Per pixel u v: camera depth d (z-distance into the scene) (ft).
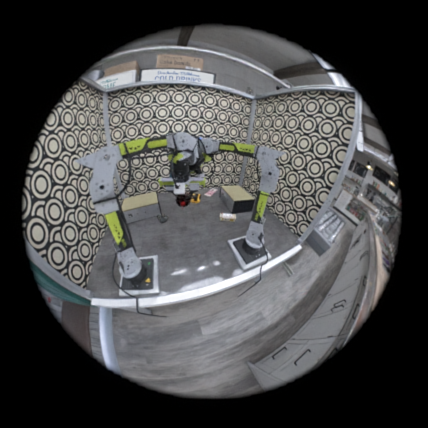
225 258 1.656
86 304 1.556
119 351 1.008
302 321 2.076
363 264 1.501
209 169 3.349
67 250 0.712
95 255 1.297
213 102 2.122
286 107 1.546
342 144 0.868
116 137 1.859
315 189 1.578
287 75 2.506
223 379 0.877
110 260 1.319
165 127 2.209
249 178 3.529
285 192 2.297
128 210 1.897
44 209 0.408
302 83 2.875
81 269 0.874
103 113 1.289
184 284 1.272
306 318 2.120
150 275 1.213
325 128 1.031
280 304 2.792
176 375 0.896
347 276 2.049
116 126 1.697
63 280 0.461
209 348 1.756
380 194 4.865
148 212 2.179
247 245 1.567
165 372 0.913
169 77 1.526
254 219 1.330
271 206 2.809
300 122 1.430
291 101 1.365
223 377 0.940
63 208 0.740
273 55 1.596
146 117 1.881
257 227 1.373
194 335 2.066
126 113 1.614
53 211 0.557
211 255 1.687
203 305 2.887
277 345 1.616
